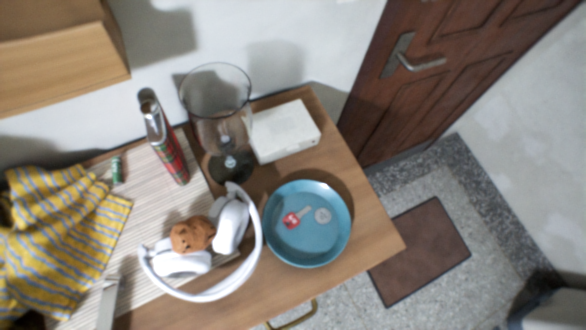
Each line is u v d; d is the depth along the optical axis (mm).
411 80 787
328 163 489
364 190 474
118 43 266
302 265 395
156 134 326
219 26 377
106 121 427
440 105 1100
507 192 1500
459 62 819
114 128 449
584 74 1018
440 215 1550
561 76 1082
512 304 1378
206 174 460
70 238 367
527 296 1403
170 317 367
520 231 1497
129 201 425
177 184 439
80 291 357
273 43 451
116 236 397
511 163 1420
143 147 465
